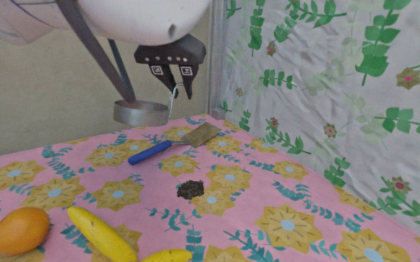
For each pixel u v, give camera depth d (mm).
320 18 544
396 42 438
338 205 536
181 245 432
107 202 517
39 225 395
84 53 930
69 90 953
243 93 814
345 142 558
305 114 631
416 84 427
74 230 449
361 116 515
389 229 481
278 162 678
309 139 637
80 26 119
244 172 629
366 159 525
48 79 900
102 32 137
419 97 428
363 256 424
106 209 500
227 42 829
